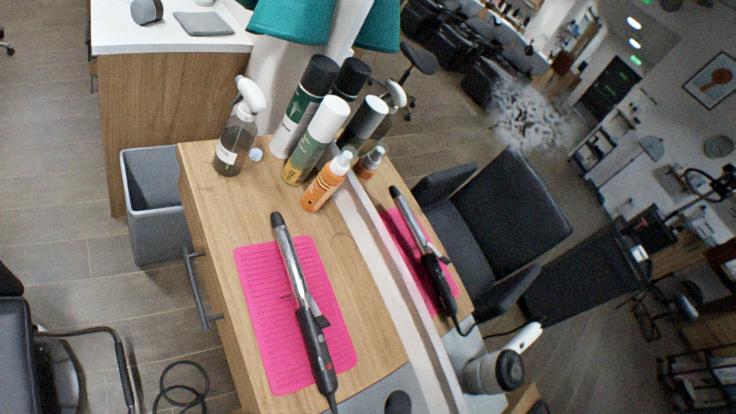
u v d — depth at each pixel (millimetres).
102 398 927
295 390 372
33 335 762
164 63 857
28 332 685
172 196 1320
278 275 494
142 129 1038
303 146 553
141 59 827
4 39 2238
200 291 1271
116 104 926
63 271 1224
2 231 1277
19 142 1616
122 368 875
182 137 1121
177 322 1170
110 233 1379
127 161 1080
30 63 2075
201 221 543
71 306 1136
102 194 1503
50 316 1091
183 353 1090
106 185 1540
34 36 2310
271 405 357
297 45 685
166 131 1076
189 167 616
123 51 792
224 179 611
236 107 1042
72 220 1385
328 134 507
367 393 371
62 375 938
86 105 1881
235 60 910
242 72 954
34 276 1182
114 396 940
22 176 1483
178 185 764
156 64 853
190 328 1161
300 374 388
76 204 1442
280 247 483
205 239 526
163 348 1092
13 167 1507
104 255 1307
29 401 567
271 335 426
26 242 1271
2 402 538
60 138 1683
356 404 359
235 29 925
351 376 390
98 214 1430
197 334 1149
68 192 1476
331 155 618
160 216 958
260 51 850
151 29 846
